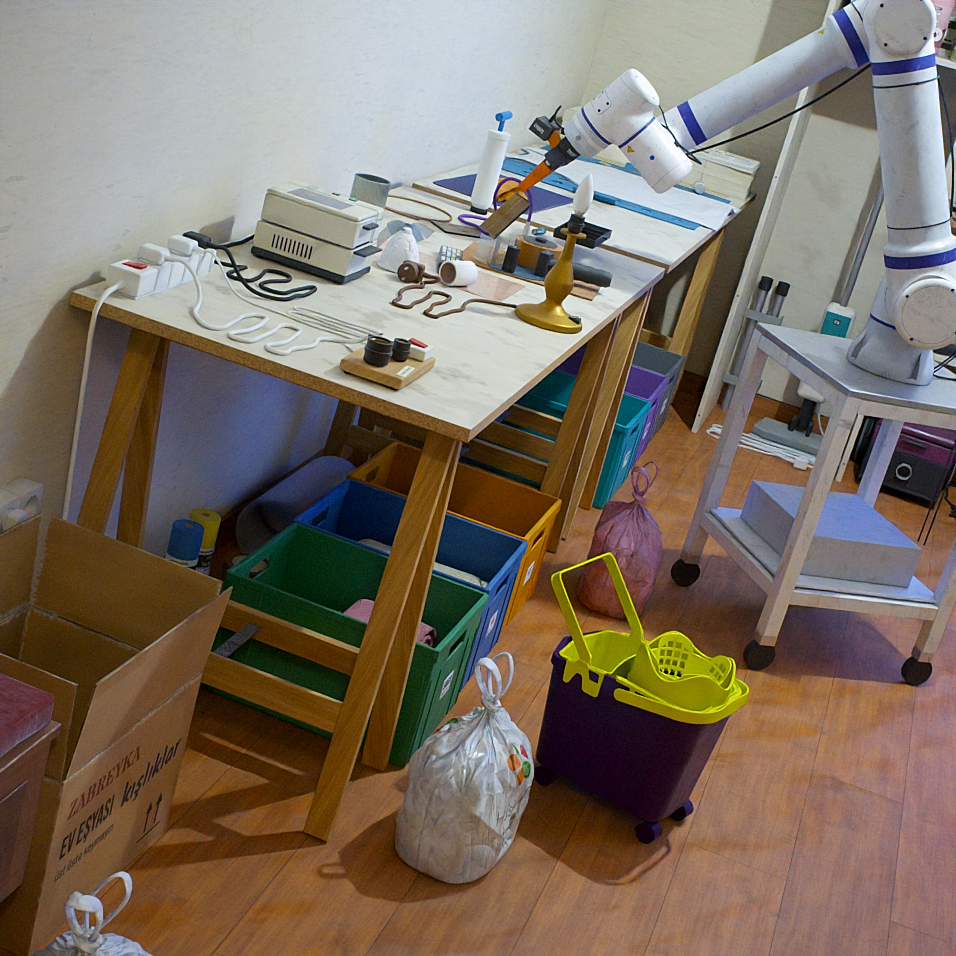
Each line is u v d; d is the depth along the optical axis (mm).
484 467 4754
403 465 4016
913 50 3539
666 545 4562
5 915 2359
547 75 5306
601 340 3942
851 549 3973
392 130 4007
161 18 2693
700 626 4102
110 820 2492
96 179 2666
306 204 3114
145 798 2601
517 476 4729
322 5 3323
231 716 3128
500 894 2817
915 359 3913
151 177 2852
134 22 2612
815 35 3739
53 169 2525
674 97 5824
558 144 3757
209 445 3547
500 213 3907
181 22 2764
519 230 4043
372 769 3083
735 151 5813
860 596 3965
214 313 2766
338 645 2997
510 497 3960
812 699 3875
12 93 2344
